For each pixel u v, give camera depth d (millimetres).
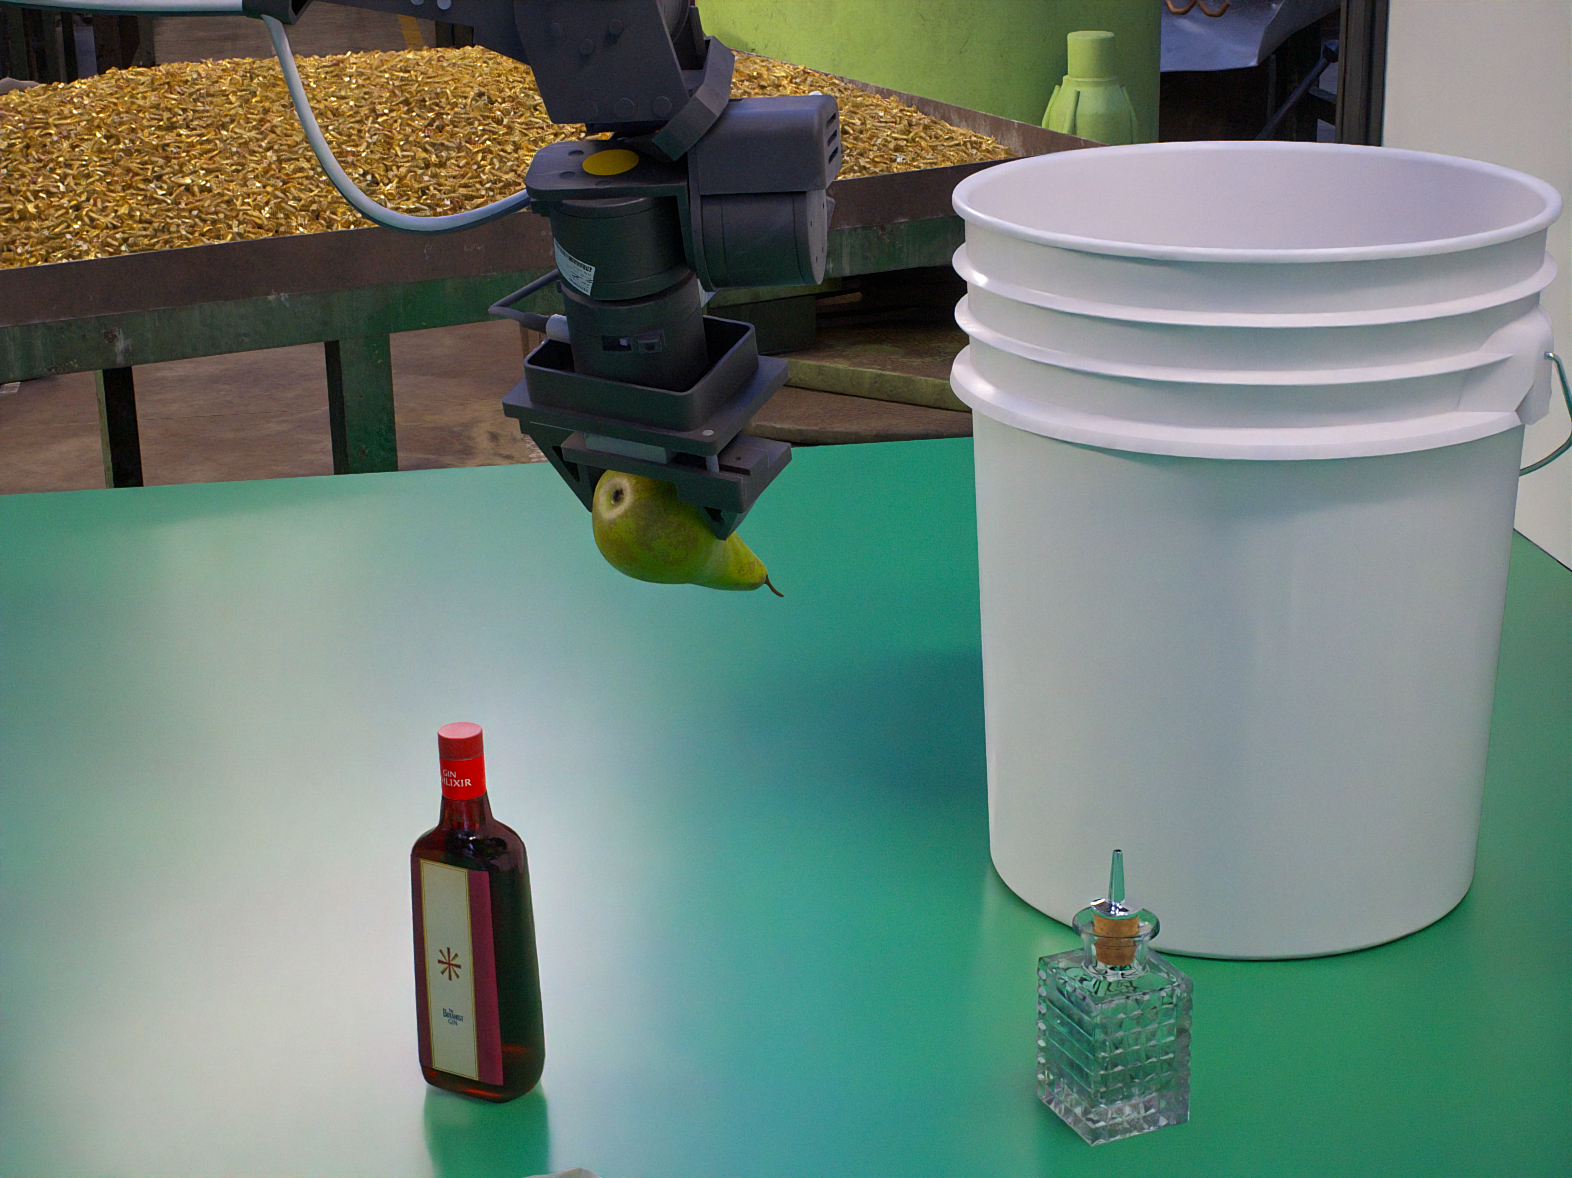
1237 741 1347
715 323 1187
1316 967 1385
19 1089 1290
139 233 2647
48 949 1431
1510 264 1309
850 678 1789
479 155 2918
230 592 1979
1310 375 1277
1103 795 1386
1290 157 1527
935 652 1833
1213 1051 1304
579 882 1497
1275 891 1375
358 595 1967
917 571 1996
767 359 1190
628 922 1448
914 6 4197
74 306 2509
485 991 1245
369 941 1433
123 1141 1242
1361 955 1397
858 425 4219
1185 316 1276
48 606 1956
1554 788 1596
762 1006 1355
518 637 1876
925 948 1413
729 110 1106
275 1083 1291
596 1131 1243
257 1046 1326
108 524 2142
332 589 1981
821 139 1092
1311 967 1385
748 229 1106
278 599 1962
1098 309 1295
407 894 1486
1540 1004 1343
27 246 2635
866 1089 1275
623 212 1108
